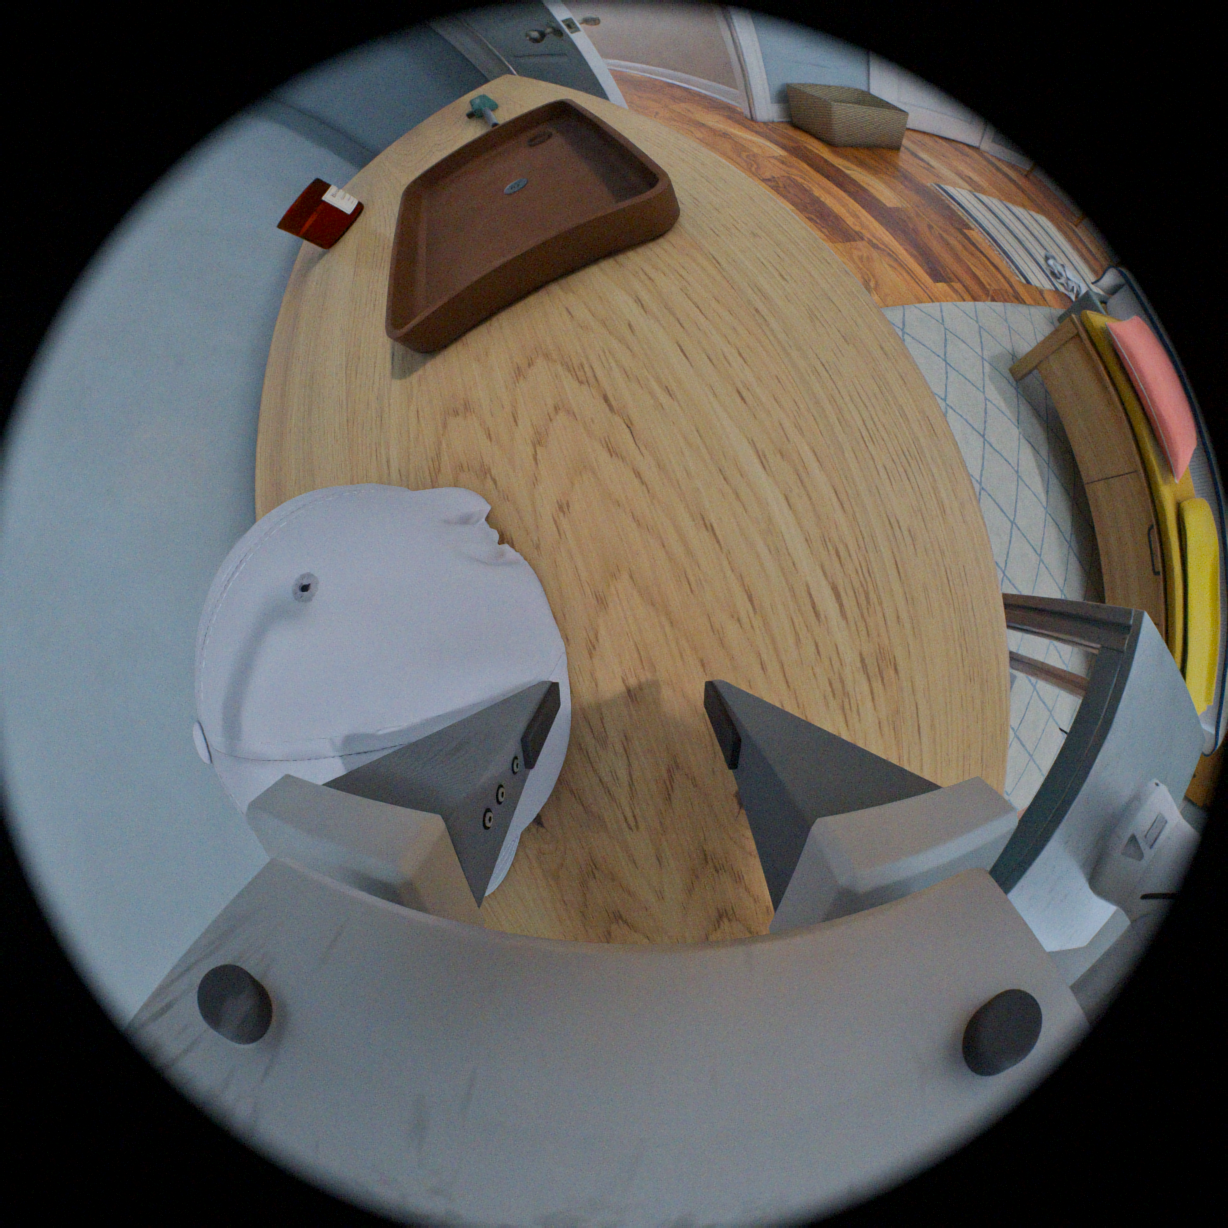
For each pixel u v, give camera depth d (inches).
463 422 5.81
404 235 5.01
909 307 22.31
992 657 3.32
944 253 16.25
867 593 4.01
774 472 4.24
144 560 5.81
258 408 10.82
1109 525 11.05
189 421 7.15
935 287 19.50
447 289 5.45
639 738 5.40
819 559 4.20
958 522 3.35
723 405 4.32
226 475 9.48
